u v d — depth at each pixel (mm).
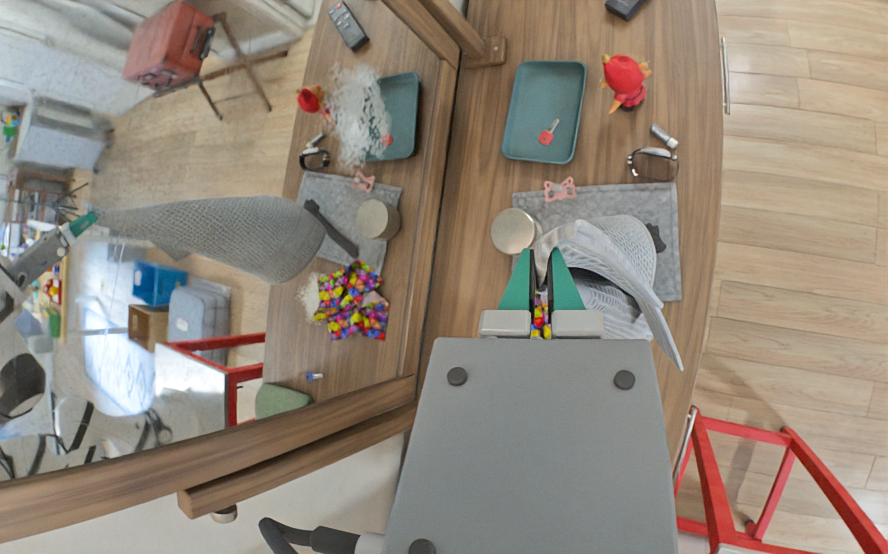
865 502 808
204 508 339
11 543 221
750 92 1108
